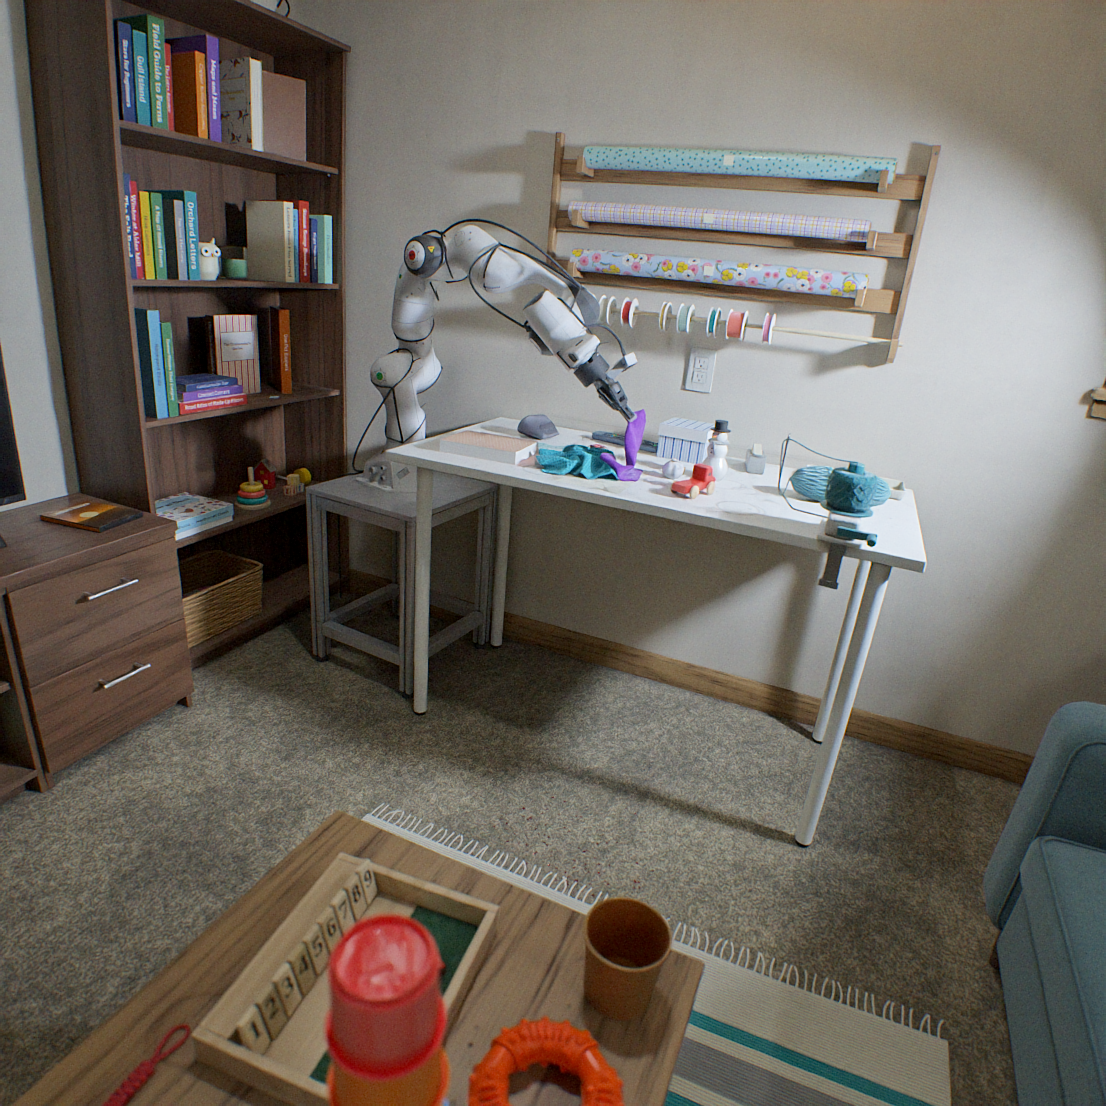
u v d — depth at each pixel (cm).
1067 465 165.5
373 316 230.9
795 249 175.5
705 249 184.1
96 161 153.0
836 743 152.1
